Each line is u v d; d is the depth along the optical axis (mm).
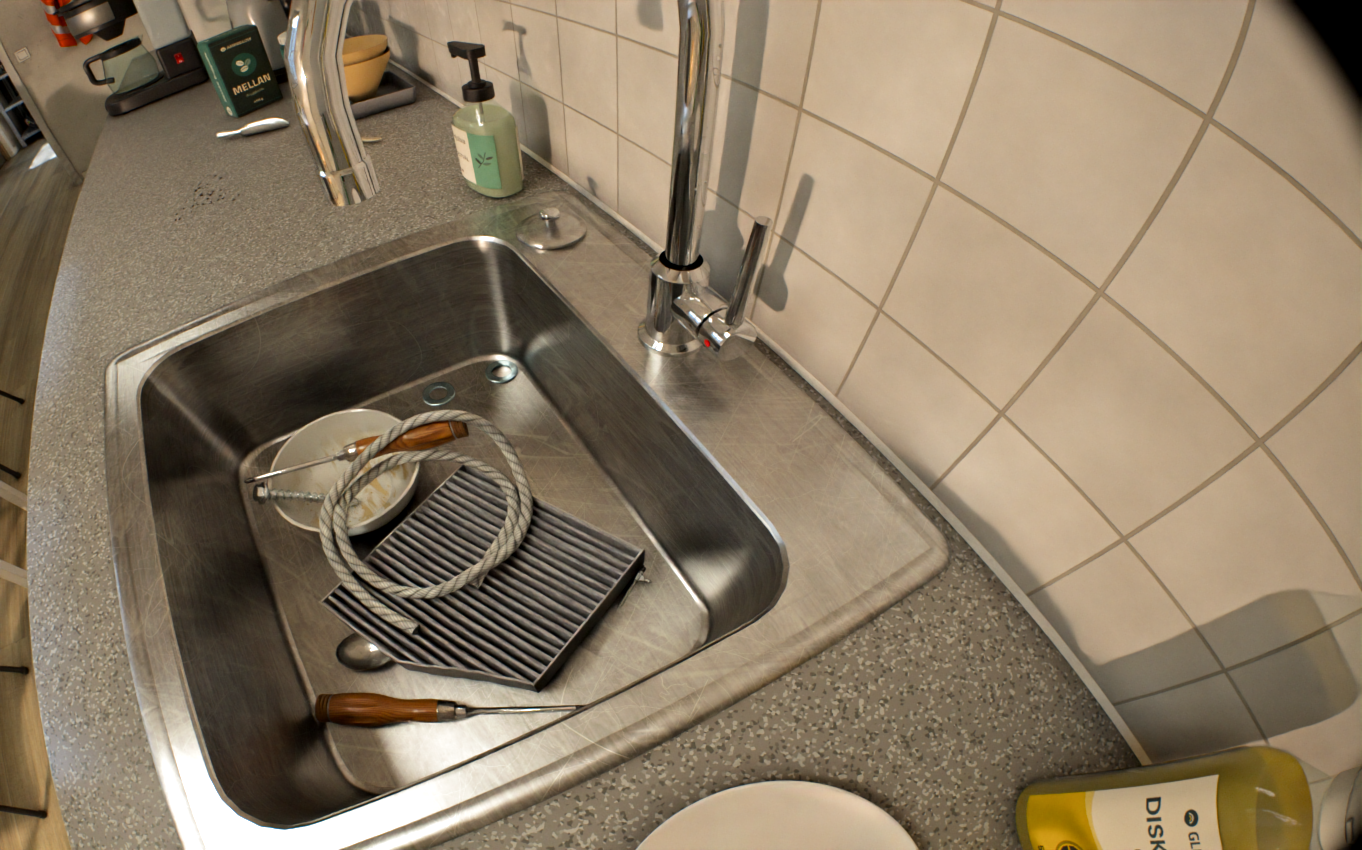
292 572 548
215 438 581
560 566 497
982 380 284
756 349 445
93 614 352
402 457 533
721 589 464
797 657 311
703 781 281
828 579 337
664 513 505
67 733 302
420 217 590
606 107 468
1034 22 150
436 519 545
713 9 227
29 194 3085
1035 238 214
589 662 485
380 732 458
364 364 625
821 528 357
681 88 273
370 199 623
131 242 639
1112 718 263
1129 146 149
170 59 978
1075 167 177
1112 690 262
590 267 515
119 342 520
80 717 309
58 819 983
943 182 243
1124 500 226
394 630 476
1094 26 129
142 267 598
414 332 623
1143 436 204
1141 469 211
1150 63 119
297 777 373
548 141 601
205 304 538
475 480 562
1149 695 235
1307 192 88
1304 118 73
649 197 493
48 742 297
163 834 268
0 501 1529
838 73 256
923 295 294
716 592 476
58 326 553
